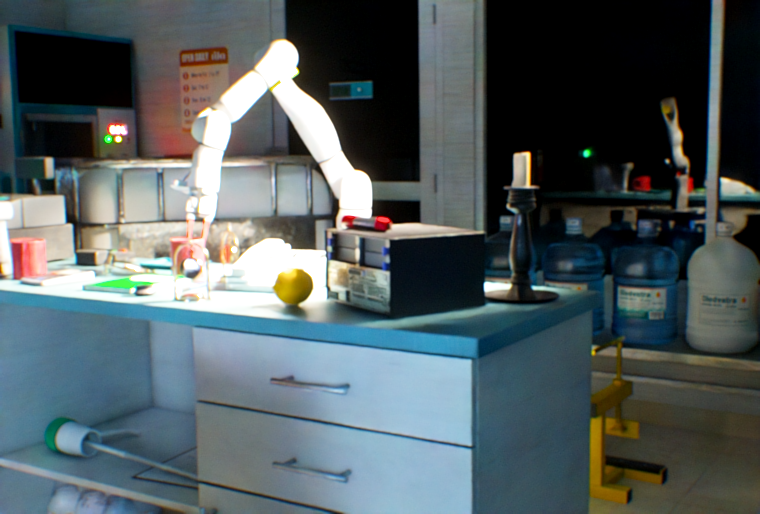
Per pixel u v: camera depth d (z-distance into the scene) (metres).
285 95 2.691
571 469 2.025
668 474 3.542
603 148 4.221
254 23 5.082
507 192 4.485
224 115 2.470
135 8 5.520
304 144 5.008
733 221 3.966
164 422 2.639
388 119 4.724
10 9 5.503
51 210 2.730
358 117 4.814
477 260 1.866
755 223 3.921
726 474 3.535
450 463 1.640
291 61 2.635
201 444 1.944
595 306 2.070
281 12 4.982
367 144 4.804
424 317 1.787
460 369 1.609
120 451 2.276
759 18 3.827
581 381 2.048
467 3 4.424
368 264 1.859
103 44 5.252
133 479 2.183
